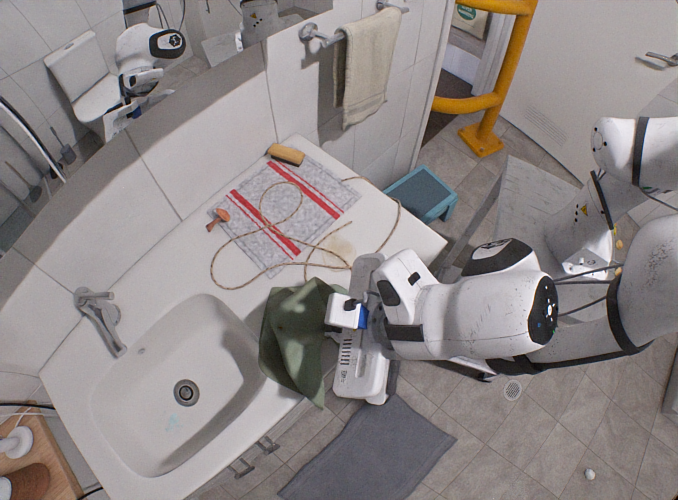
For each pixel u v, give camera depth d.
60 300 0.581
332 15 0.670
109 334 0.561
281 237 0.745
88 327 0.656
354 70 0.738
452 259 1.325
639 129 0.345
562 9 1.163
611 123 0.381
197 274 0.714
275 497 1.181
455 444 1.271
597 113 1.419
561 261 0.674
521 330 0.286
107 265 0.660
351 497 1.176
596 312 0.626
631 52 1.067
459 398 1.364
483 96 1.610
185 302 0.700
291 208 0.776
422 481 1.202
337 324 0.401
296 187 0.800
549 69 1.513
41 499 0.506
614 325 0.252
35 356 0.569
